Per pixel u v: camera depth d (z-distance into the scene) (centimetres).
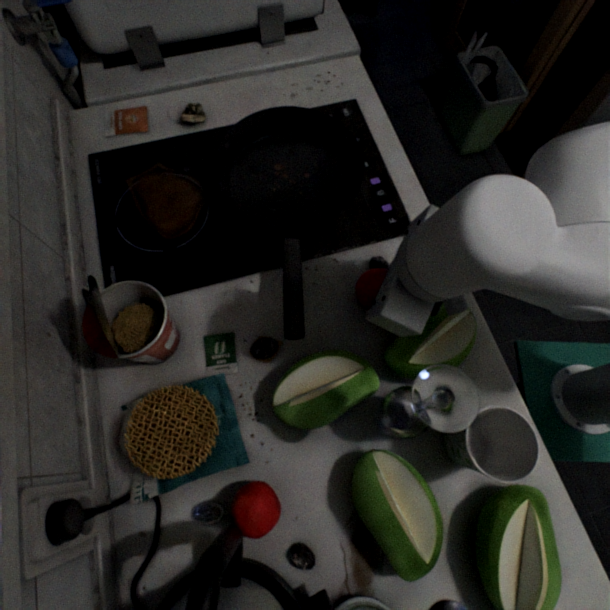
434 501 44.6
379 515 43.3
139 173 66.9
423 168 176.8
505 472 44.5
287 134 69.9
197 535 48.4
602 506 128.9
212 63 80.0
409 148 180.7
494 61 153.7
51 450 42.8
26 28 63.0
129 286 49.8
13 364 40.5
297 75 76.5
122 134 70.5
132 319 51.1
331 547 48.2
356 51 82.8
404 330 41.0
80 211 64.6
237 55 80.9
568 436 70.8
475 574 47.4
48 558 36.9
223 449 50.7
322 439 52.6
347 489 50.5
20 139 54.6
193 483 50.4
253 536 43.8
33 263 49.4
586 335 149.9
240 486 50.4
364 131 71.1
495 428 49.1
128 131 70.2
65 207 61.3
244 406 54.0
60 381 48.2
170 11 71.5
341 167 67.5
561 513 50.0
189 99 73.8
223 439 51.3
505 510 44.4
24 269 47.1
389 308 39.5
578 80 152.9
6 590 31.4
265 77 76.1
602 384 62.6
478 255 25.8
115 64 78.7
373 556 47.8
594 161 27.2
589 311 27.6
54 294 52.4
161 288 59.4
